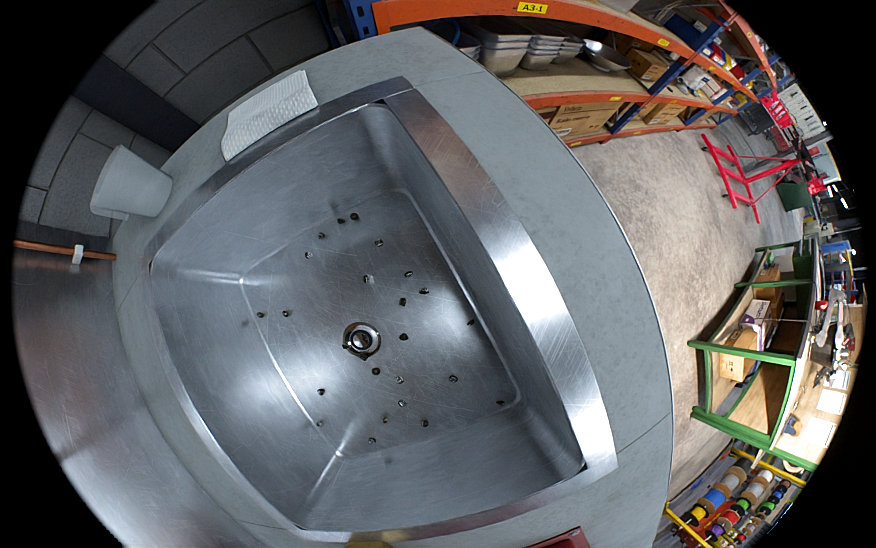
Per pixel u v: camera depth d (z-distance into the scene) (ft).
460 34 1.265
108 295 0.538
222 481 0.547
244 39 0.736
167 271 0.689
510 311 0.640
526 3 0.551
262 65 1.212
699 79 1.414
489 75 0.605
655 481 0.535
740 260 3.505
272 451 0.803
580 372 0.562
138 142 0.729
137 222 0.601
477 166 0.584
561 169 0.587
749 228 3.541
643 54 1.396
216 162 0.601
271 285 1.253
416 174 0.830
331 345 1.238
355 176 0.996
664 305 3.490
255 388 0.978
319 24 1.019
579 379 0.561
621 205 3.568
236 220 0.808
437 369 1.230
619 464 0.547
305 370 1.233
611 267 0.576
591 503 0.539
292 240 1.257
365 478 0.954
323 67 0.615
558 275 0.576
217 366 0.814
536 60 1.605
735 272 3.494
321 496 0.801
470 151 0.586
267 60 1.183
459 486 0.729
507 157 0.589
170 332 0.622
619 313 0.571
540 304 0.570
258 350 1.160
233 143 0.557
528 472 0.670
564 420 0.600
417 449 1.133
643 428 0.553
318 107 0.599
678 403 3.391
